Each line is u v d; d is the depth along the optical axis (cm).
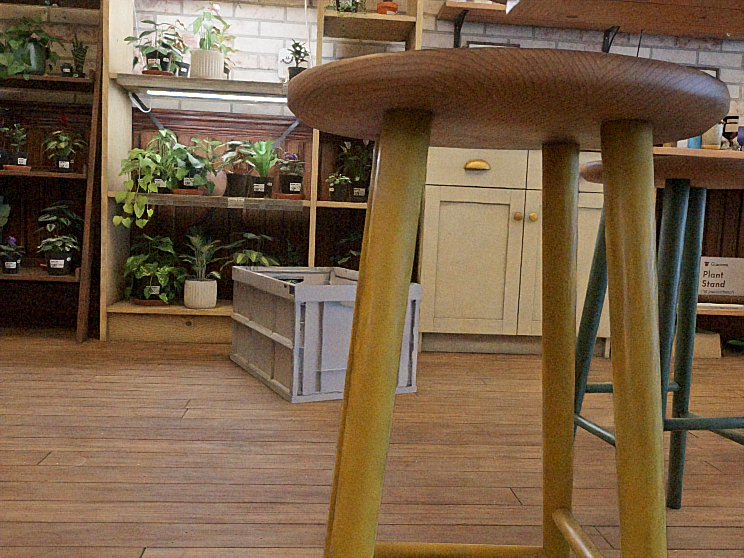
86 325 259.1
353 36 285.9
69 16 285.2
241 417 173.7
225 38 278.2
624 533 47.6
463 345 270.9
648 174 46.5
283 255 300.3
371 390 45.8
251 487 130.3
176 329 265.1
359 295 63.9
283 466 141.8
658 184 115.3
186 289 266.0
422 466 145.4
